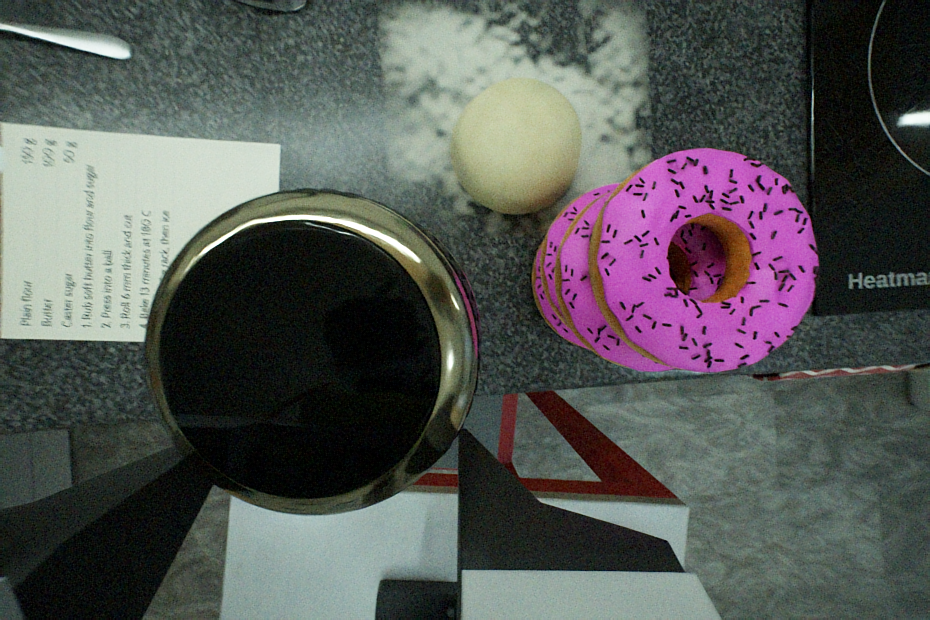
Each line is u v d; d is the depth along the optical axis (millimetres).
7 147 298
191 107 306
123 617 89
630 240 183
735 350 187
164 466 102
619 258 186
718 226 202
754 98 334
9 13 297
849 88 332
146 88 304
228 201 309
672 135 330
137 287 306
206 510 1205
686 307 187
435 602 355
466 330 95
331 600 365
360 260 90
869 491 1337
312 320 91
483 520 82
